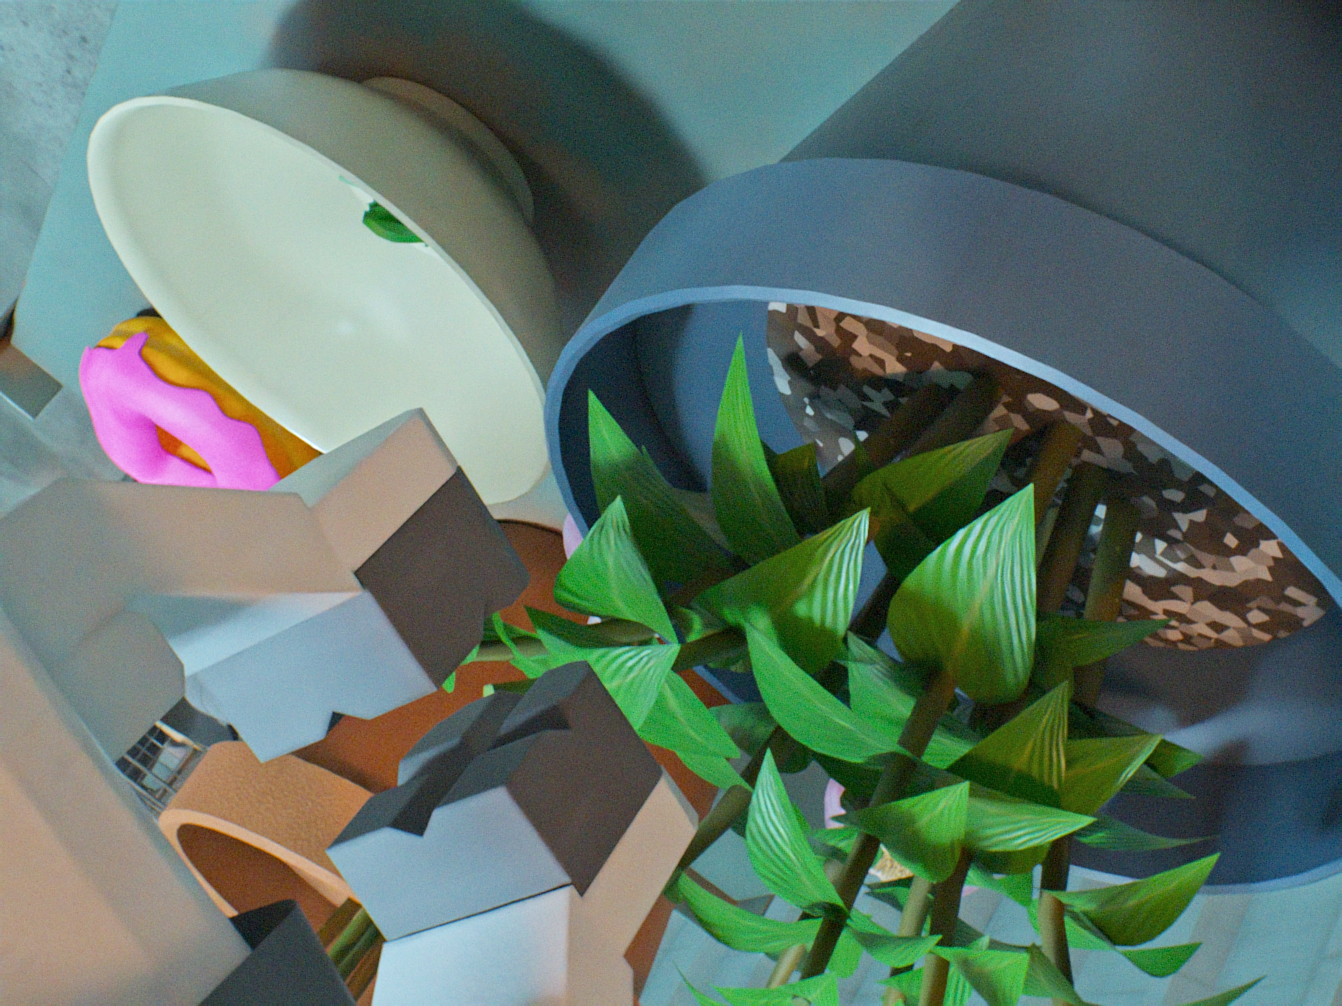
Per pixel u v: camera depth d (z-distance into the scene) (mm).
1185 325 266
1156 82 311
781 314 357
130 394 689
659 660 252
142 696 102
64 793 87
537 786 127
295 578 116
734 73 451
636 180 501
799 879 252
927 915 325
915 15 407
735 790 318
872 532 308
